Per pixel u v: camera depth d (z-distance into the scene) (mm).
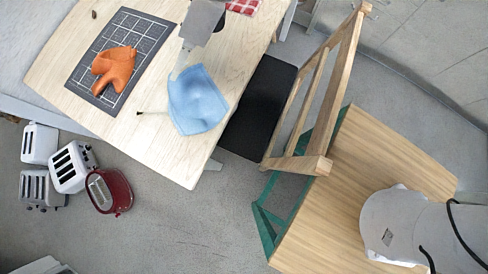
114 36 490
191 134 428
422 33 852
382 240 320
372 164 414
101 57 436
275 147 1169
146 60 471
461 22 669
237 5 503
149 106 447
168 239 1052
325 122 358
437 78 1034
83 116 442
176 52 479
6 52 404
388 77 1279
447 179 403
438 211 229
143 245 1042
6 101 445
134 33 491
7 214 1049
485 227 159
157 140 430
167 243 1047
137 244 1042
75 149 988
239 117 732
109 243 1038
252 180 1128
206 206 1095
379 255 360
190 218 1080
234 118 731
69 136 1181
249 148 707
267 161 638
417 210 269
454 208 209
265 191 984
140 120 440
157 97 452
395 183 404
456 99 1060
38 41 477
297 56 1305
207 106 439
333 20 1126
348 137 427
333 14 1085
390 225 306
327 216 391
